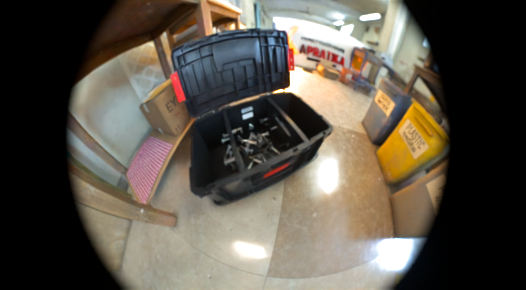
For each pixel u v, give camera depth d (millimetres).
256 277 172
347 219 252
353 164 405
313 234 257
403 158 164
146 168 280
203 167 339
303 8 2859
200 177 282
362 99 933
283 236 273
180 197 361
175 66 250
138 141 459
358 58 1010
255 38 290
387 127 312
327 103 773
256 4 1973
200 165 318
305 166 442
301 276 155
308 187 381
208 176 355
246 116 474
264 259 221
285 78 471
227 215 332
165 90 278
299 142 336
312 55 1386
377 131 405
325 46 1166
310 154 400
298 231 277
